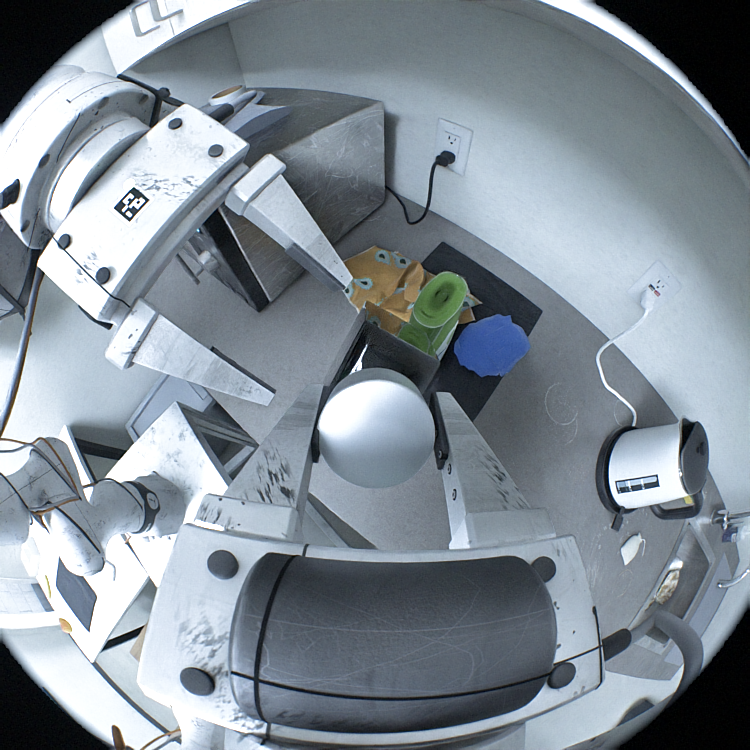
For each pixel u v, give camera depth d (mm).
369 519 478
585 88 178
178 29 100
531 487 475
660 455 312
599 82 147
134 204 75
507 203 497
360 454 108
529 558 51
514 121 328
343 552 54
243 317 595
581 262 472
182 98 437
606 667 301
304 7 226
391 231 641
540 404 516
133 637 783
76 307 603
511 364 514
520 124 326
